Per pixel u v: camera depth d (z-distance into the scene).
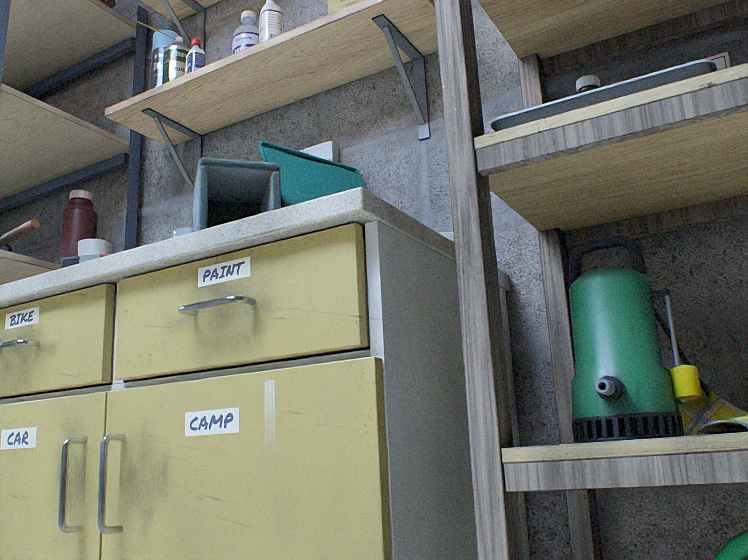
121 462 0.941
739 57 1.101
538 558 1.107
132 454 0.933
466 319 0.788
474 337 0.779
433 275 0.949
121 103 1.558
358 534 0.742
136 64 1.807
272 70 1.434
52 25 1.791
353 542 0.743
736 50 1.105
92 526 0.945
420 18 1.288
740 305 1.033
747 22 1.106
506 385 0.789
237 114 1.605
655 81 0.766
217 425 0.868
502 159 0.809
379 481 0.742
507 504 0.732
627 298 0.806
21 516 1.025
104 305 1.025
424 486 0.824
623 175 0.926
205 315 0.918
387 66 1.441
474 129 0.842
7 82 2.037
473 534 0.922
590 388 0.795
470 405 0.766
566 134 0.775
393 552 0.739
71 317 1.058
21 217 2.025
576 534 1.018
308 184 1.283
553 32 1.150
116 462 0.946
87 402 0.999
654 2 1.080
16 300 1.121
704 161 0.891
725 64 0.914
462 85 0.852
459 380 0.966
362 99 1.470
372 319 0.809
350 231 0.828
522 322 1.199
